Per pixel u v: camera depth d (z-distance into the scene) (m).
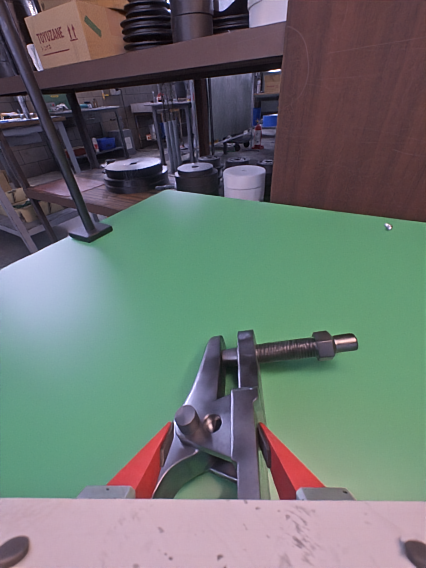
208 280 0.345
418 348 0.238
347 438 0.182
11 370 0.248
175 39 0.592
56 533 0.055
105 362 0.248
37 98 0.348
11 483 0.173
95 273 0.378
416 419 0.189
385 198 0.527
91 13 0.739
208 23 0.575
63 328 0.289
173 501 0.065
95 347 0.264
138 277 0.362
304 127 0.532
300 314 0.283
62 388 0.228
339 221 0.465
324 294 0.307
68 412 0.210
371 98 0.452
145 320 0.291
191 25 0.563
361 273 0.335
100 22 0.767
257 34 0.491
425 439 0.178
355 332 0.257
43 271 0.392
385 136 0.472
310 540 0.053
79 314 0.307
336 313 0.280
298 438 0.184
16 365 0.252
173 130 3.375
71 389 0.227
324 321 0.272
